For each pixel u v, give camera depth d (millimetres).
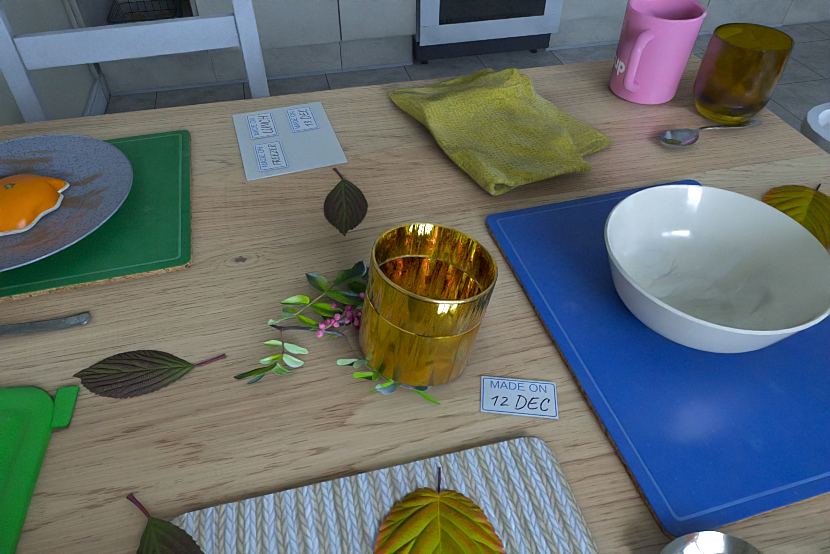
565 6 2332
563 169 539
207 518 320
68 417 365
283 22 2117
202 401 378
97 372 392
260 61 1048
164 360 398
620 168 569
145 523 321
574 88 687
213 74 2251
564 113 631
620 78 656
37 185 490
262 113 638
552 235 488
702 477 335
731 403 371
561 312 426
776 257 416
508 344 412
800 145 600
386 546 306
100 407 374
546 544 310
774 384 381
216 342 413
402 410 373
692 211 443
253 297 444
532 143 579
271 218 512
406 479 336
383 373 375
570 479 341
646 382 382
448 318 336
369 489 332
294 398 380
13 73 949
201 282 455
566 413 372
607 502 331
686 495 328
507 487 333
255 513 322
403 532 310
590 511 327
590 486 338
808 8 2690
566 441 358
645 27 603
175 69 2204
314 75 2344
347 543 310
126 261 463
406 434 361
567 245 479
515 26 2309
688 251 449
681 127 625
